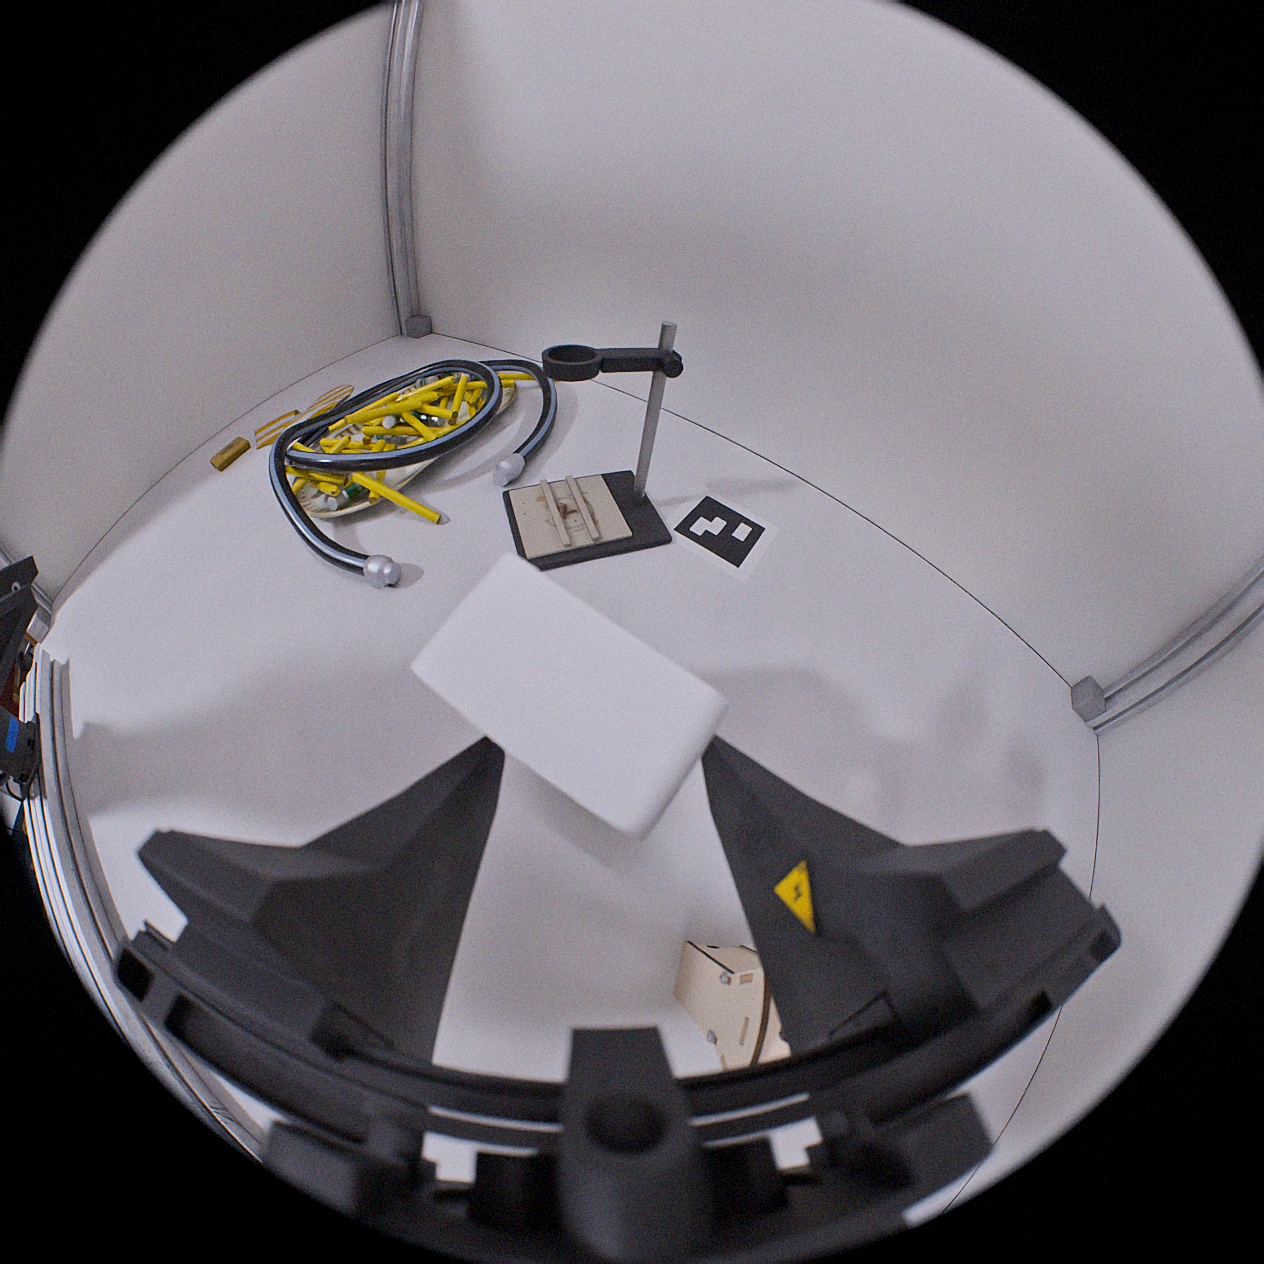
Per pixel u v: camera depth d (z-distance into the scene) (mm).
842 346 293
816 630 303
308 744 196
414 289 500
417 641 250
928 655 307
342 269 383
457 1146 72
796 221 225
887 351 270
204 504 287
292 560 268
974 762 253
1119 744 240
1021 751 263
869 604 328
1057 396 186
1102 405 156
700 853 204
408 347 527
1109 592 234
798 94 119
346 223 322
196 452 340
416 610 262
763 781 77
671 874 195
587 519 308
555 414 392
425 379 385
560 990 150
